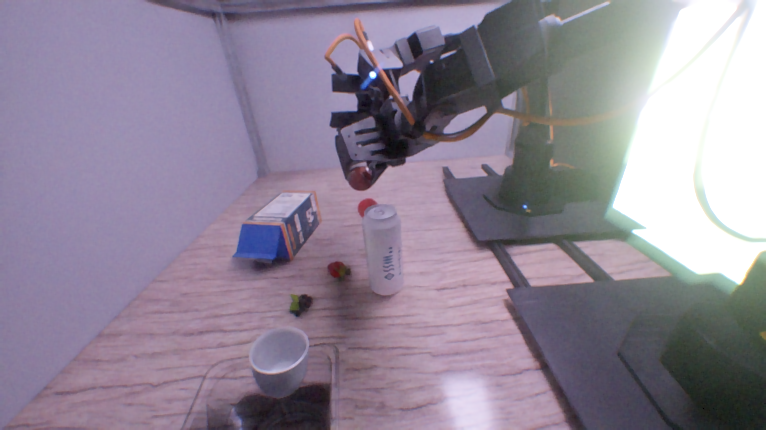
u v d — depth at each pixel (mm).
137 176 604
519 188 734
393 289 526
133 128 603
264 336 339
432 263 615
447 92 266
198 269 649
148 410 379
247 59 1028
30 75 429
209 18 916
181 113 754
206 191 835
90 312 489
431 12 984
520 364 403
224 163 941
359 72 370
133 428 361
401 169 1159
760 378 266
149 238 623
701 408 309
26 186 414
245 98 1063
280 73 1054
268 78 1060
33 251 417
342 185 1046
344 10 971
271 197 990
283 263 649
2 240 384
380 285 520
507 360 410
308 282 586
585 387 345
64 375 433
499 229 667
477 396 369
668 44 1758
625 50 1766
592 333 409
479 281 556
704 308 335
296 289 570
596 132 2006
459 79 261
